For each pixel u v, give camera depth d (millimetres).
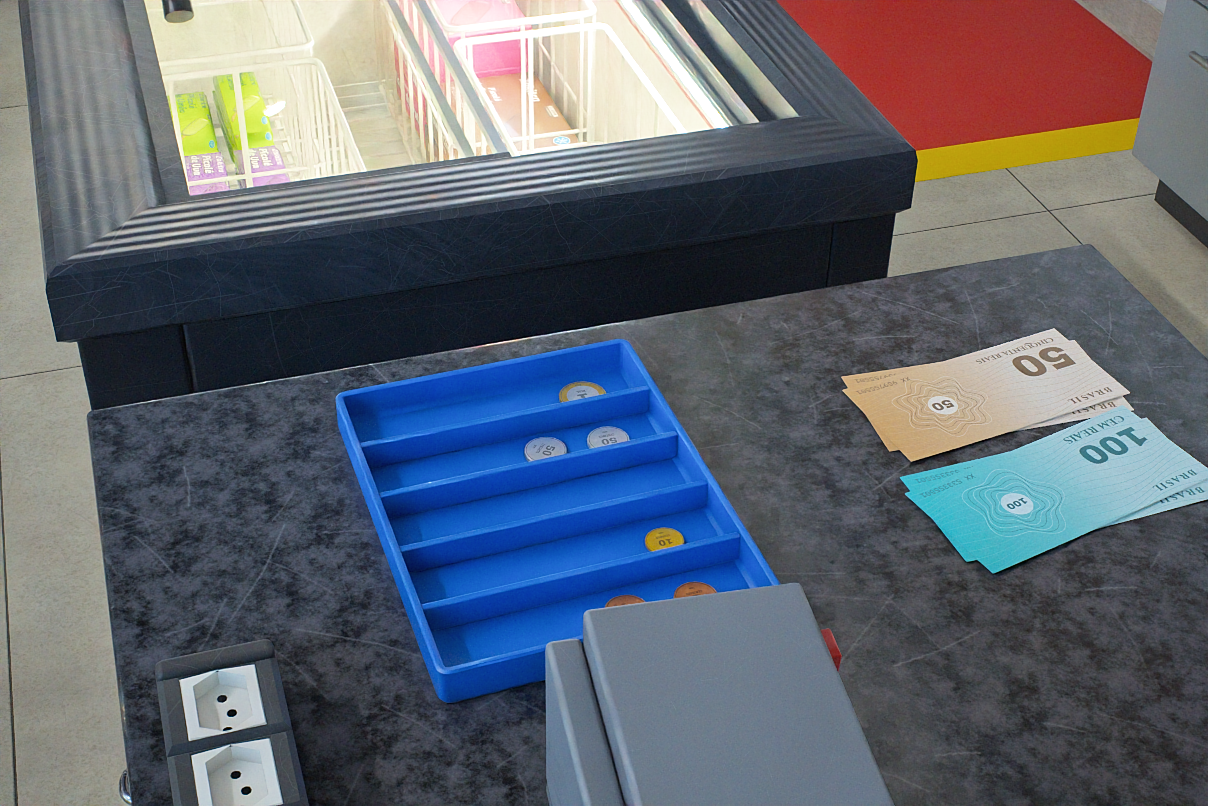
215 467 900
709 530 861
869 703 774
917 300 1039
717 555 837
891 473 906
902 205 1306
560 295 1271
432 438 898
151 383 1206
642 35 1680
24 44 1398
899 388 963
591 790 612
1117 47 3393
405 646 798
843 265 1339
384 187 1217
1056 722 767
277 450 913
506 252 1219
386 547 835
